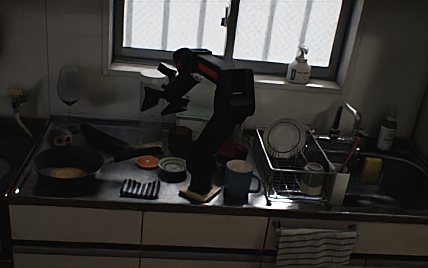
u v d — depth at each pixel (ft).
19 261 4.465
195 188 4.465
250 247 4.614
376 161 5.655
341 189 4.665
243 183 4.491
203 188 4.456
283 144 5.375
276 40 5.789
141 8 5.587
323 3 5.642
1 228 4.387
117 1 5.506
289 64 5.732
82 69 5.417
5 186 4.542
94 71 5.439
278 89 5.715
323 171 4.655
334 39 5.834
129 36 5.717
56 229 4.345
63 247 4.450
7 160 4.982
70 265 4.533
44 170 4.599
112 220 4.352
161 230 4.443
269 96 5.745
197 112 5.409
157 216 4.373
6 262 4.438
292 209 4.463
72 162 4.799
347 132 6.043
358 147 5.870
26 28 5.172
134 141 5.414
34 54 5.300
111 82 5.511
